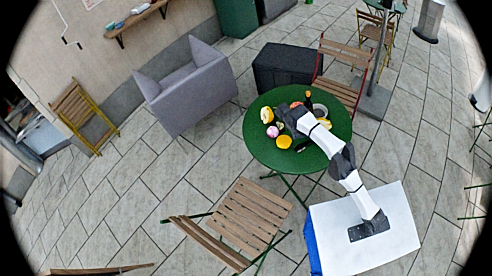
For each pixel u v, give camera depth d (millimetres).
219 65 1637
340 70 2352
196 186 1872
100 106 2183
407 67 2222
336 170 700
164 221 897
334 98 1222
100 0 1558
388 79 2158
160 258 1549
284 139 1094
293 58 1935
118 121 2481
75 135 2036
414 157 1604
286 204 1187
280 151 1097
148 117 2487
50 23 1246
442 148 1563
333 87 1599
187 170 1980
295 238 1488
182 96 1604
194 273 1449
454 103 1788
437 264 1044
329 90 1588
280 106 876
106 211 1872
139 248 1617
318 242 826
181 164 2028
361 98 1998
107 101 2235
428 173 1486
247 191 1273
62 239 1739
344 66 2381
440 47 2377
